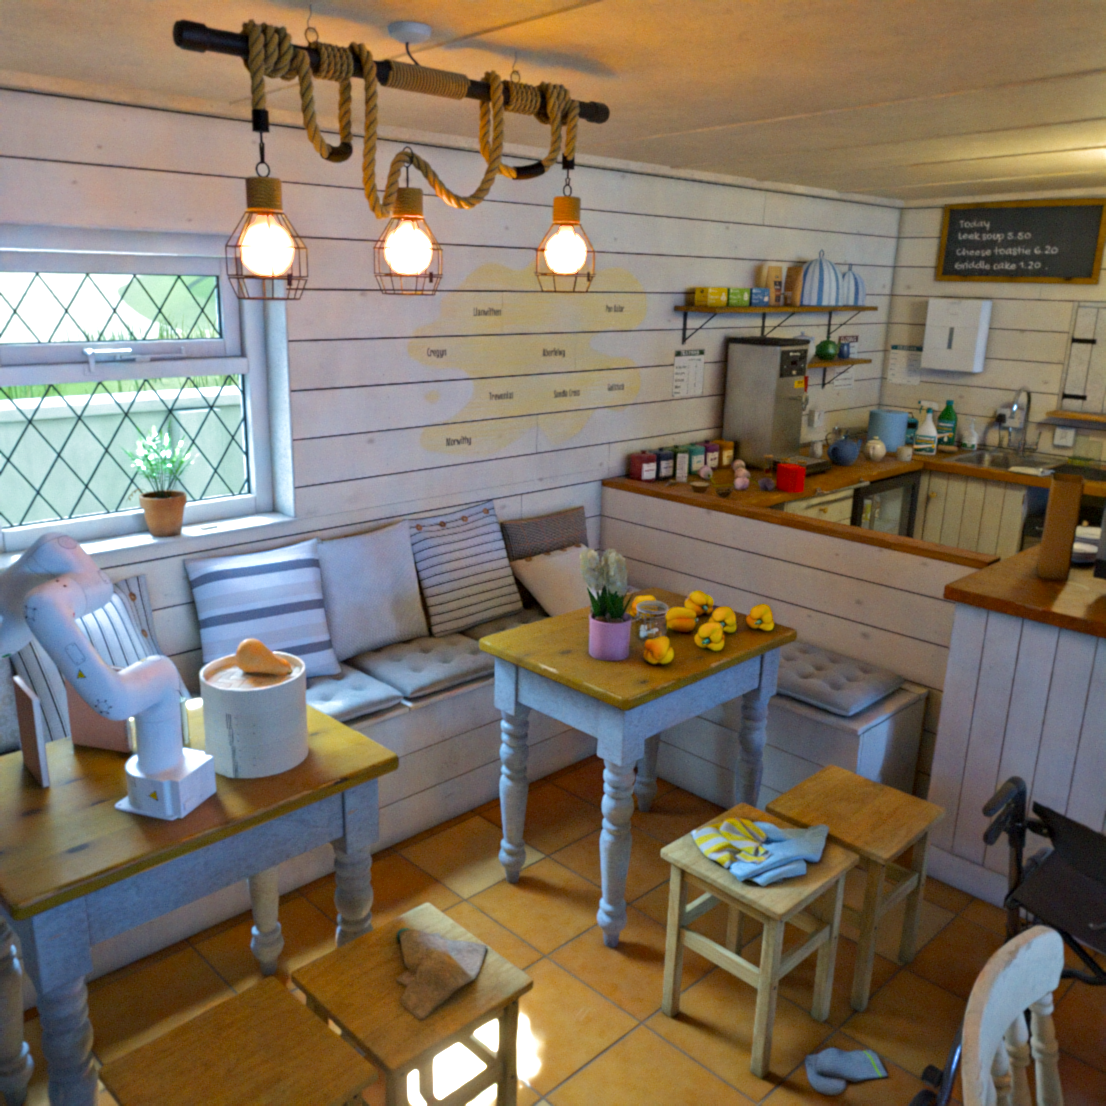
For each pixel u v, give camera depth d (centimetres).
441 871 298.3
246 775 196.0
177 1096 159.0
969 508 478.0
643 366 417.8
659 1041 233.9
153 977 250.8
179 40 164.2
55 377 268.7
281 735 196.8
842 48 209.7
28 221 244.5
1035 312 498.0
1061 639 263.1
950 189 477.2
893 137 324.6
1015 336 506.8
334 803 202.6
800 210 472.4
